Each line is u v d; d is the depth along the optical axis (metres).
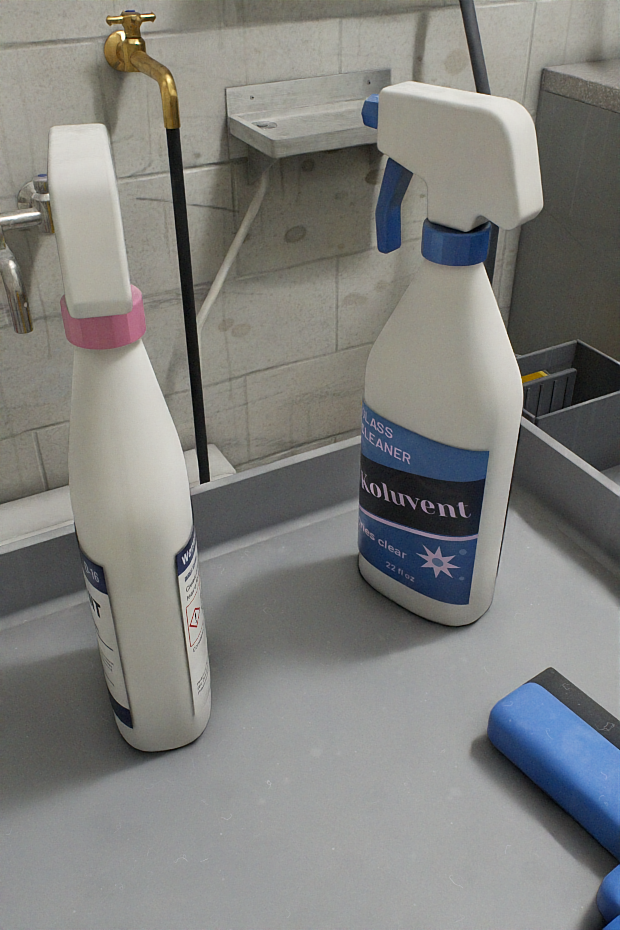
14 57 1.231
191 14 1.314
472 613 0.534
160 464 0.377
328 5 1.407
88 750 0.468
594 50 1.703
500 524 0.508
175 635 0.420
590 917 0.394
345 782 0.451
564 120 1.652
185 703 0.449
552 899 0.401
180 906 0.399
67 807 0.440
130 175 1.394
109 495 0.372
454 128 0.397
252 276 1.595
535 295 1.862
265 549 0.601
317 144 1.334
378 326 1.798
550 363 1.524
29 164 1.313
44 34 1.234
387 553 0.537
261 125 1.408
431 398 0.459
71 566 0.548
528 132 0.391
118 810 0.439
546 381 1.519
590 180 1.636
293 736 0.475
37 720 0.484
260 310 1.641
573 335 1.793
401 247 1.723
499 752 0.466
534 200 0.401
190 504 0.410
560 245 1.754
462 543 0.498
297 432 1.840
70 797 0.445
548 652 0.523
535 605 0.556
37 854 0.420
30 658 0.521
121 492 0.372
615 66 1.666
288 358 1.729
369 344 1.811
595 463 1.442
